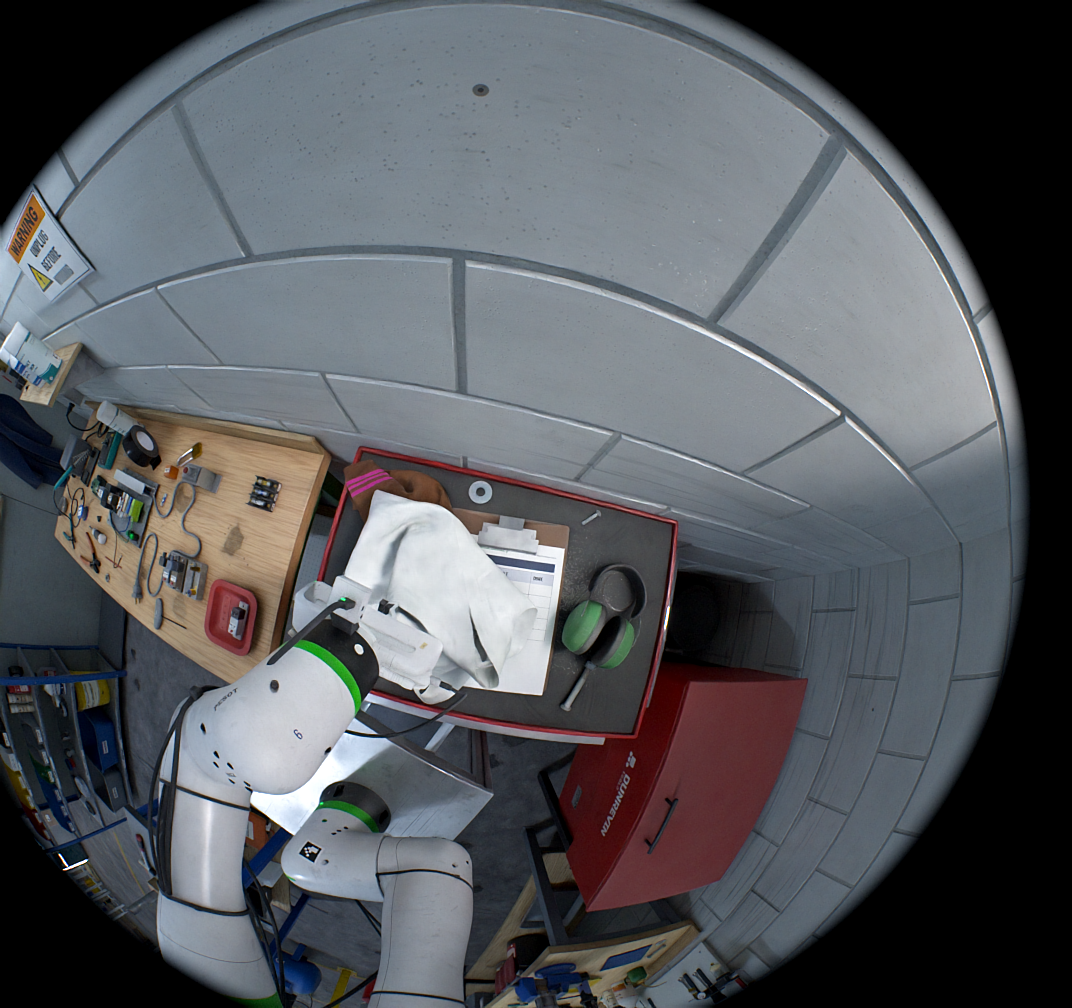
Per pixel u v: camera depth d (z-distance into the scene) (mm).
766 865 319
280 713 193
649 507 609
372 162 129
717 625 1165
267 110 70
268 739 169
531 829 1204
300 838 303
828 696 518
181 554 643
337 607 266
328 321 302
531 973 299
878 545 387
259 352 373
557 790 1280
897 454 178
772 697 573
